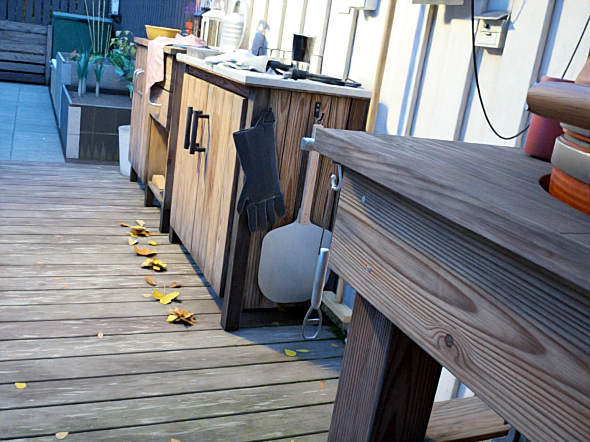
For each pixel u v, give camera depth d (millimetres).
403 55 1894
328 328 2244
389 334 675
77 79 5184
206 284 2467
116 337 1946
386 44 1851
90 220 3007
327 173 2073
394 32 1980
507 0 1512
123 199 3445
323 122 2004
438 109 1731
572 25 1327
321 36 2421
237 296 2077
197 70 2500
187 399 1679
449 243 538
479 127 1605
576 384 410
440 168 567
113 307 2145
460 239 525
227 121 2056
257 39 3080
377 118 2069
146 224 3080
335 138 677
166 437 1507
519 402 458
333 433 789
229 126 2037
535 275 447
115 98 5089
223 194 2081
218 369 1856
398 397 709
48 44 7802
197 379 1784
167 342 1968
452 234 535
